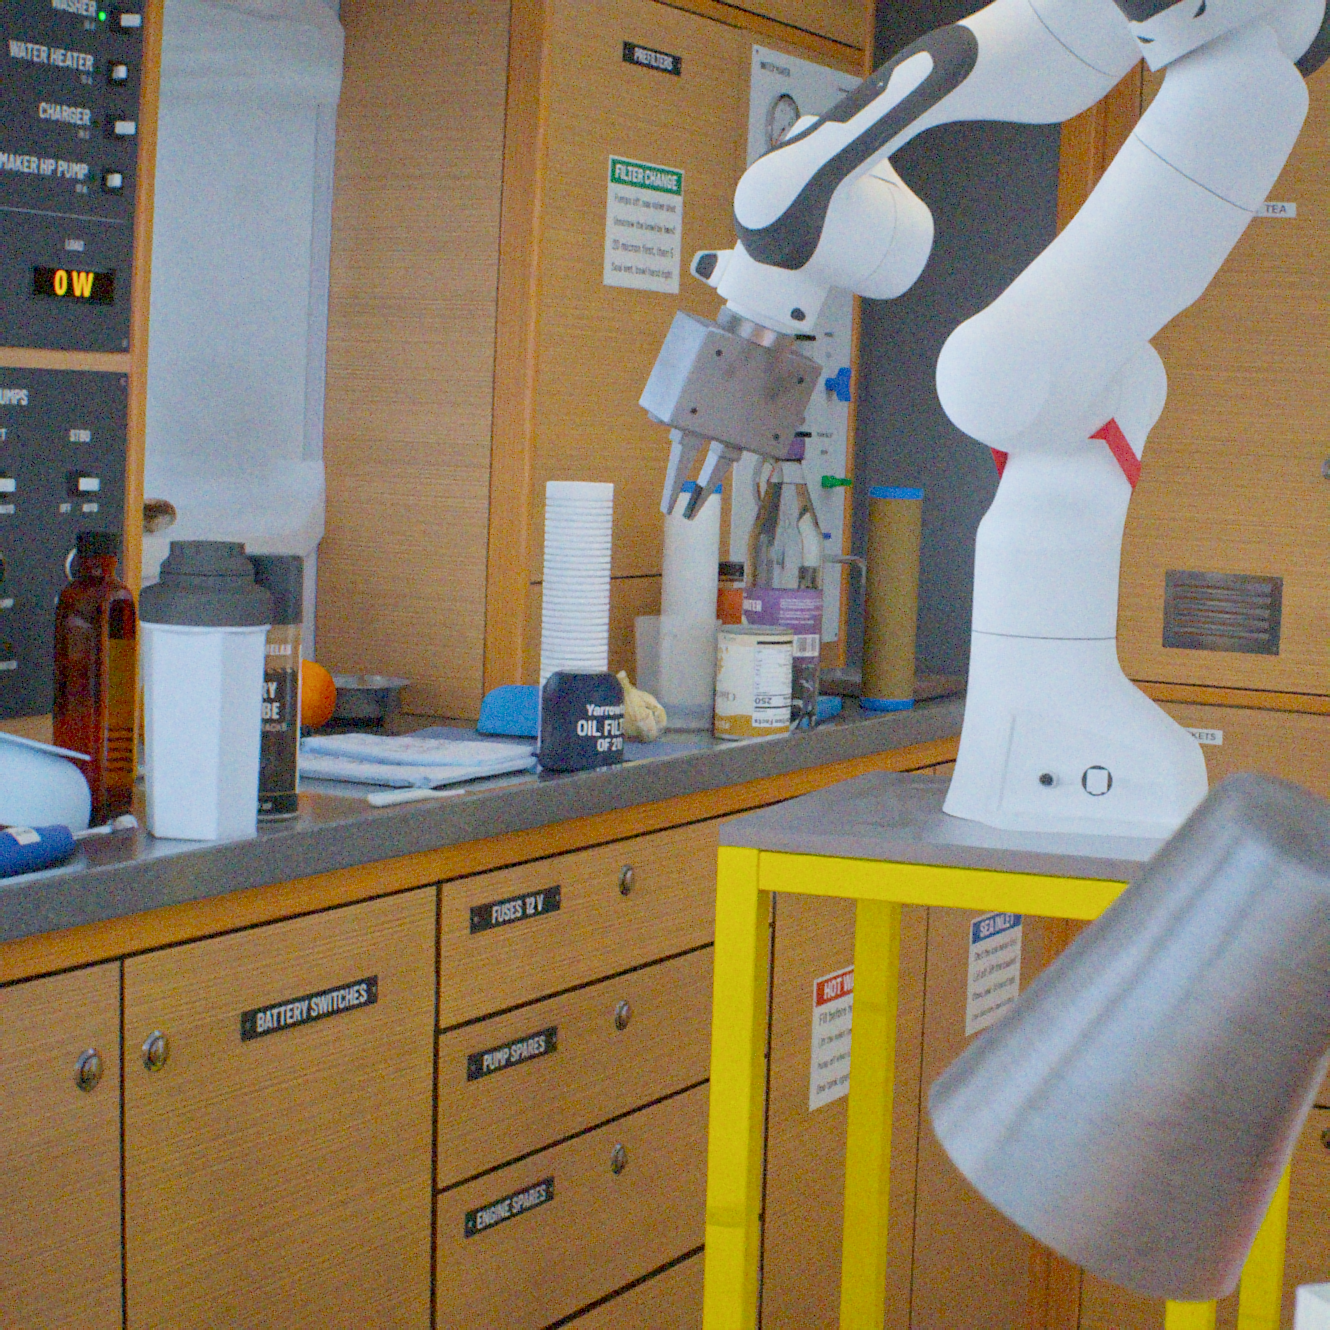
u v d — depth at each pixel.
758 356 2.365
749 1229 2.046
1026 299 2.031
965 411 2.022
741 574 3.005
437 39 2.778
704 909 2.554
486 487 2.787
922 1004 3.063
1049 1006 0.405
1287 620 3.349
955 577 4.114
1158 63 2.023
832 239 2.222
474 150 2.769
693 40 3.026
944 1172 3.163
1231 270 3.346
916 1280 3.109
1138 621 3.421
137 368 2.192
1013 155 4.037
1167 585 3.402
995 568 2.096
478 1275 2.222
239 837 1.882
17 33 2.021
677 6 2.989
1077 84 2.153
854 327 3.475
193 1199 1.861
